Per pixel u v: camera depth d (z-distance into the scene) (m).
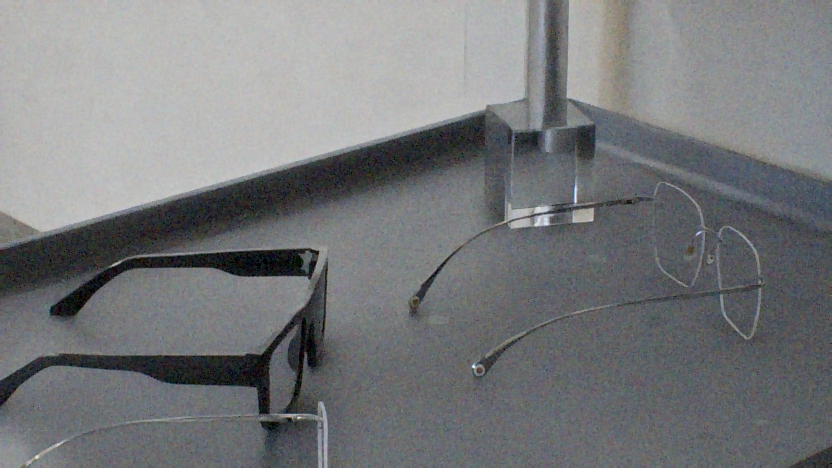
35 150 2.271
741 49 1.433
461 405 1.117
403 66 1.836
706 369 1.159
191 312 1.221
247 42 1.982
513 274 1.276
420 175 1.426
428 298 1.242
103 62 2.153
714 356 1.174
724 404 1.120
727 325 1.211
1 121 2.310
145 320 1.210
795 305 1.238
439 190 1.401
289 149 1.964
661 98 1.491
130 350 1.173
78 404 1.112
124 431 1.085
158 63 2.086
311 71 1.923
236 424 1.094
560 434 1.088
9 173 2.316
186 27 2.044
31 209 2.296
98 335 1.191
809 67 1.394
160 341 1.185
